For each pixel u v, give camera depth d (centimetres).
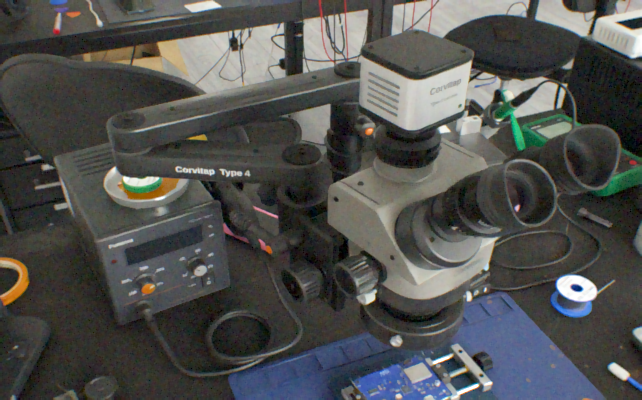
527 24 225.1
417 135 49.1
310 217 69.8
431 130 49.9
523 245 93.9
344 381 73.6
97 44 158.9
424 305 56.5
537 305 84.4
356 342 79.1
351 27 342.5
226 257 83.1
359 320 82.4
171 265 79.2
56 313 83.3
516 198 43.3
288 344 76.8
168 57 274.2
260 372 75.6
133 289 78.4
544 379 74.8
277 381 74.5
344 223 55.0
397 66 46.7
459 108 50.8
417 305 56.6
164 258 78.0
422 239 47.9
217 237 80.3
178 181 81.0
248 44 325.2
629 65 106.8
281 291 86.5
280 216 71.3
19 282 86.5
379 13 184.4
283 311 83.6
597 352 78.3
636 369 76.2
